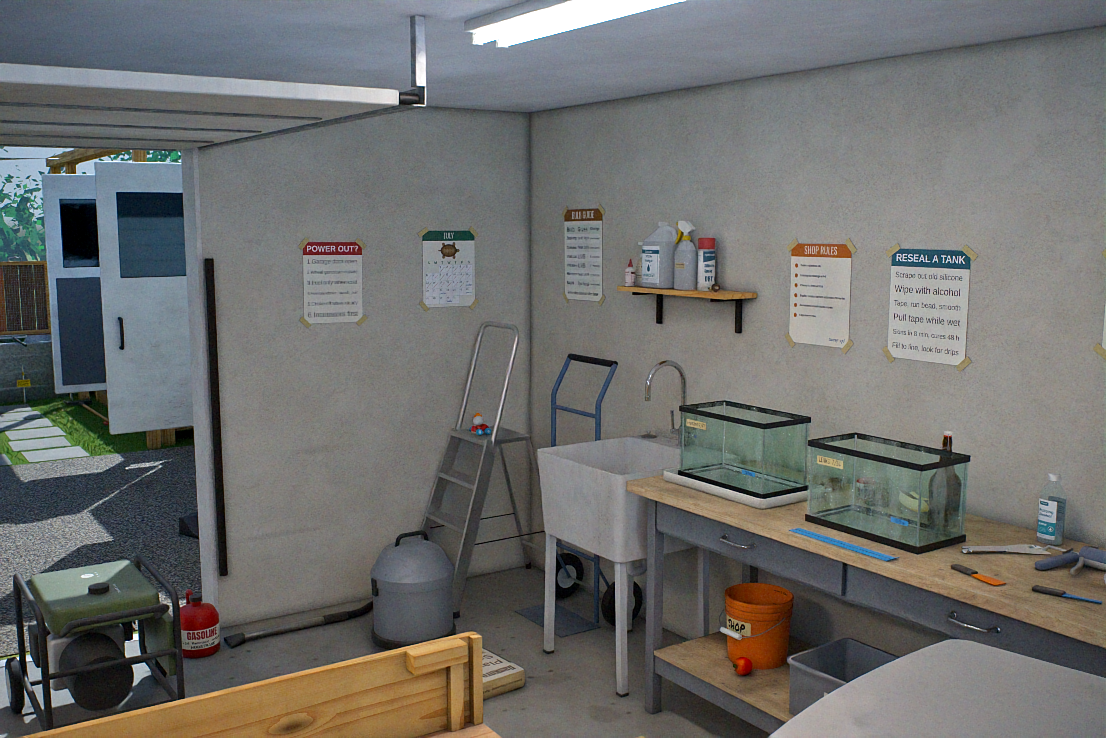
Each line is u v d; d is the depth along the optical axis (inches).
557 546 195.24
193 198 176.35
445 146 199.81
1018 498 128.06
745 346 164.66
